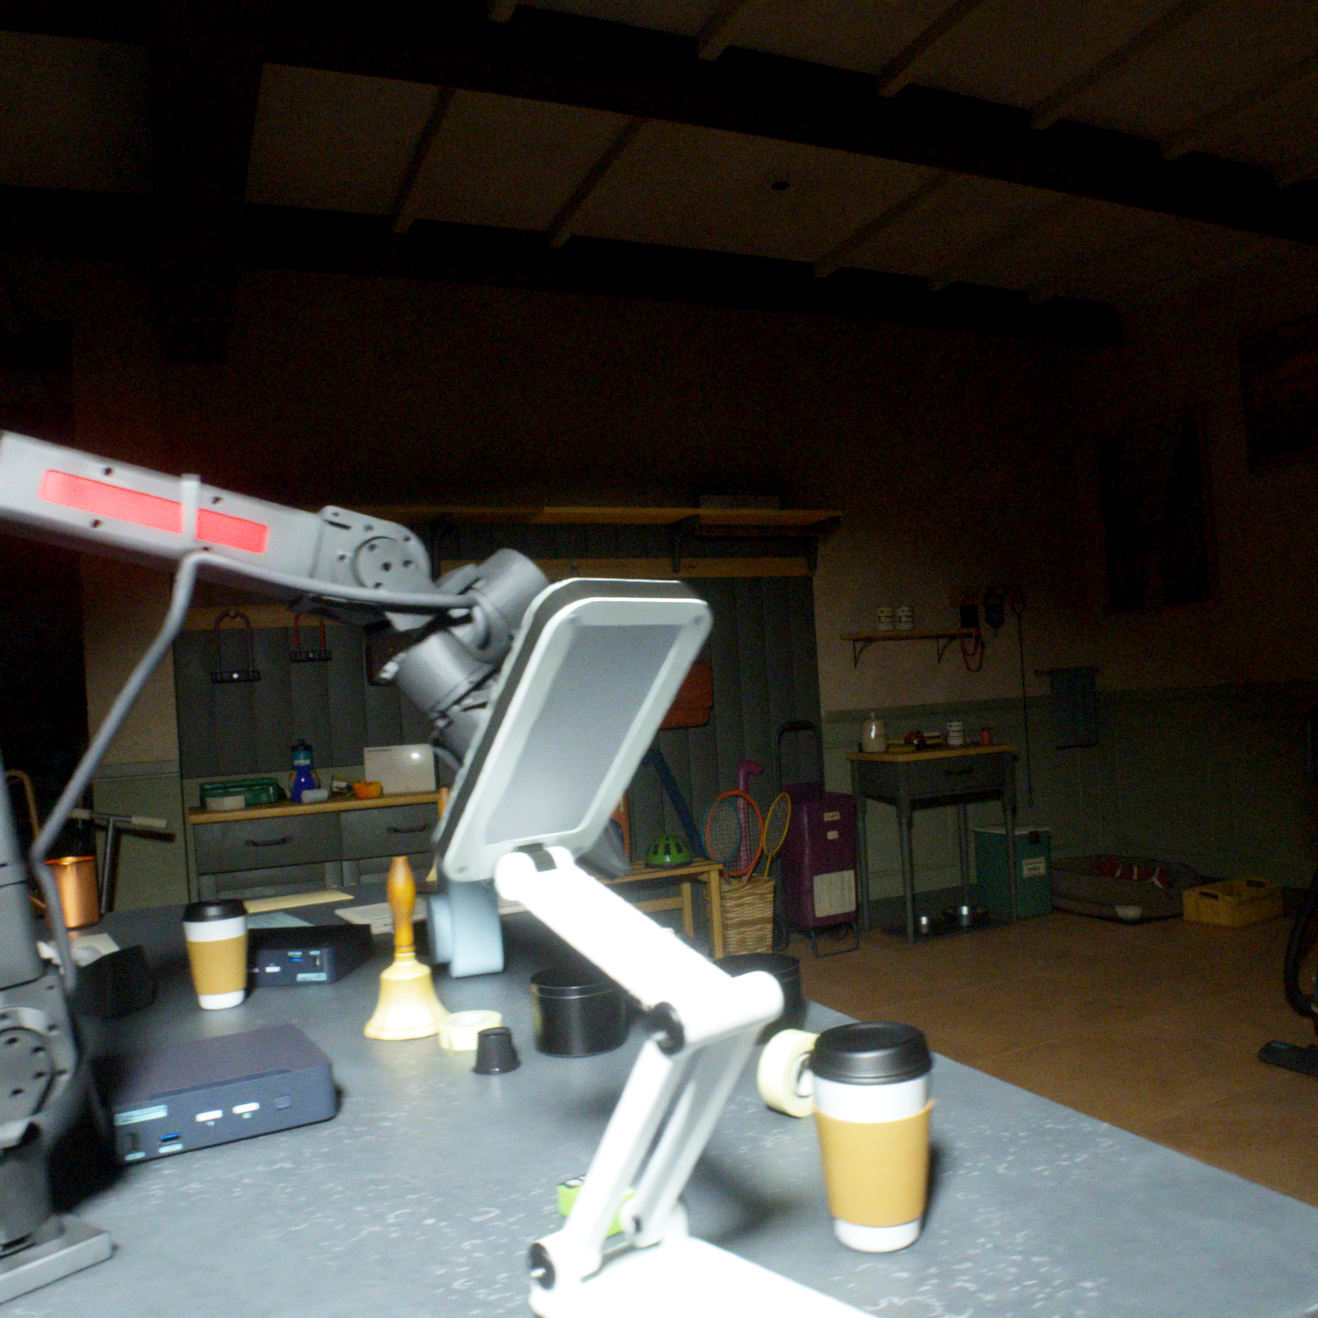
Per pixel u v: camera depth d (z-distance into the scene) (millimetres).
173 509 627
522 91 2772
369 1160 722
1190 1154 2388
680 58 2861
